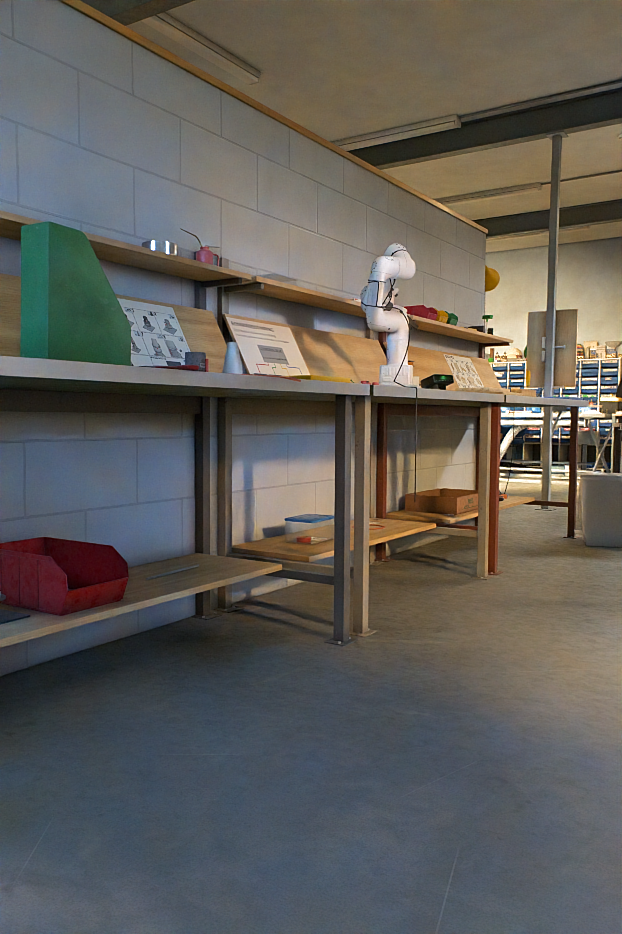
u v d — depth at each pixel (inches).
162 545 111.17
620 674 92.31
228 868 52.35
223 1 186.83
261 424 129.37
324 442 145.82
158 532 110.39
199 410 114.48
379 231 159.88
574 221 365.20
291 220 134.07
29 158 90.61
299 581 140.78
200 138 114.33
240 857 53.63
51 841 55.62
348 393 97.99
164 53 107.19
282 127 130.84
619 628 112.37
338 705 81.49
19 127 89.39
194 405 113.53
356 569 107.72
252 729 75.16
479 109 250.27
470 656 98.48
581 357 423.56
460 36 203.02
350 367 142.33
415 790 63.26
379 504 162.93
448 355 185.73
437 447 188.21
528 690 86.52
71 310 71.43
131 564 106.35
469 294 200.54
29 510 92.43
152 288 107.49
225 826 57.59
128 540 105.70
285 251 132.98
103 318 74.58
